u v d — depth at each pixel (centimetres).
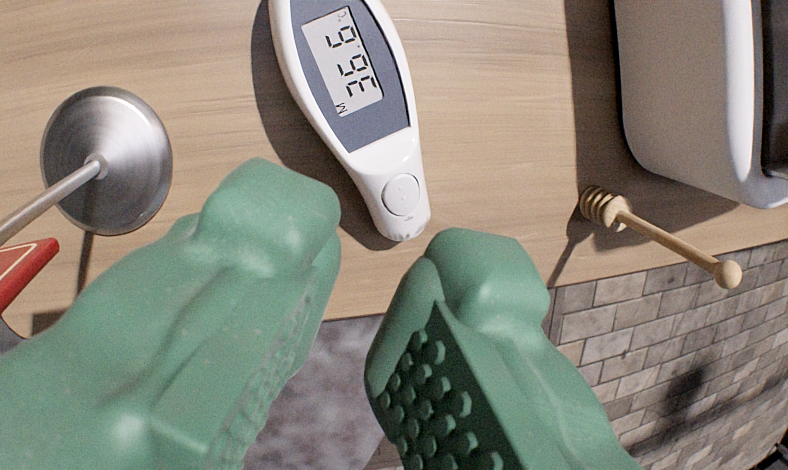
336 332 45.4
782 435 237.2
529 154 23.9
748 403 192.4
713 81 16.8
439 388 5.4
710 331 155.5
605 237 27.2
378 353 6.8
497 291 5.7
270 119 20.0
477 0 20.6
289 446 48.8
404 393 6.2
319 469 51.1
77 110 16.7
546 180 24.7
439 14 20.4
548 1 21.4
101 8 16.2
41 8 15.3
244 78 19.1
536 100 23.0
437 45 20.8
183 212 20.3
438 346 5.7
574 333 132.2
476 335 5.6
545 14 21.6
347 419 49.4
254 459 48.3
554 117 23.6
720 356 165.0
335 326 45.1
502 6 20.9
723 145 17.5
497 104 22.6
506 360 5.4
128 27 16.9
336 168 21.6
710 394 173.6
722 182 19.1
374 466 129.4
